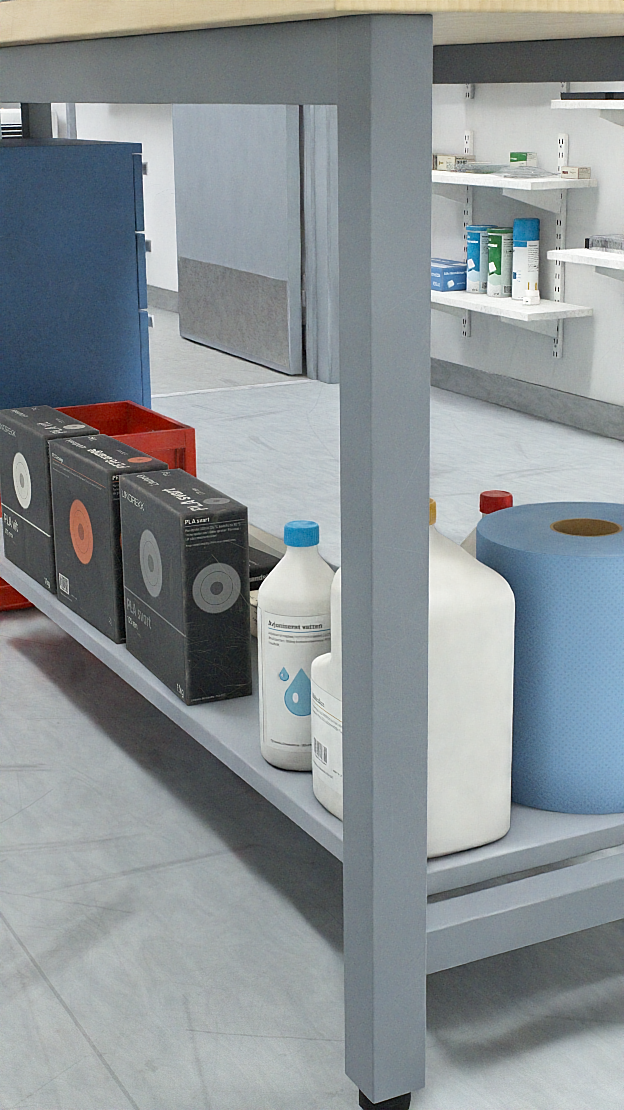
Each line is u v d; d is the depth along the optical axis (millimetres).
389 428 1194
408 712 1262
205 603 1735
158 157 6223
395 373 1186
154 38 1455
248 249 4976
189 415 4279
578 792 1479
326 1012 1509
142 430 2935
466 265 4316
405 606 1237
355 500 1224
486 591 1366
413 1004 1332
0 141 3169
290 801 1526
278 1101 1378
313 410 4326
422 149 1154
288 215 4694
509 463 3694
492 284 4151
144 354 3075
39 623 2622
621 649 1443
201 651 1746
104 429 2982
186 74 1404
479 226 4225
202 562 1722
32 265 2935
